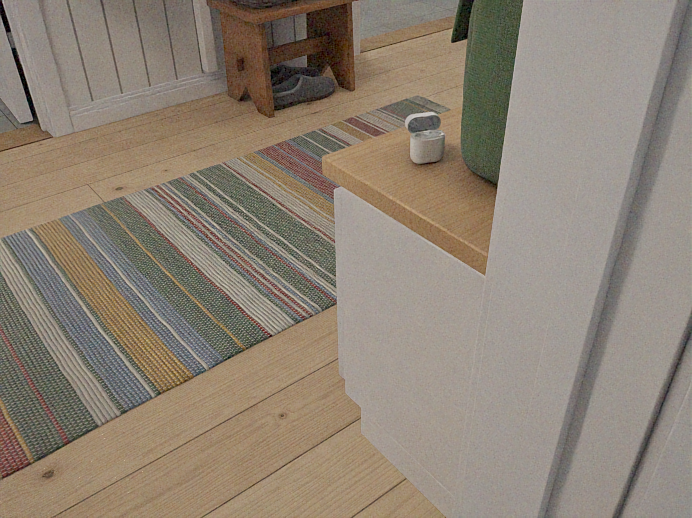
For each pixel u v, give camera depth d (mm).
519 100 361
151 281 1397
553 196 360
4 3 1807
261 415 1101
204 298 1348
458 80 2341
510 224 394
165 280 1399
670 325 331
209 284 1386
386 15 3020
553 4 316
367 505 960
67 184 1758
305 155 1867
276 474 1006
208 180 1755
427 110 2115
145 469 1016
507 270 411
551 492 459
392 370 907
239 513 953
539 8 323
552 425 414
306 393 1140
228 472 1010
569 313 367
